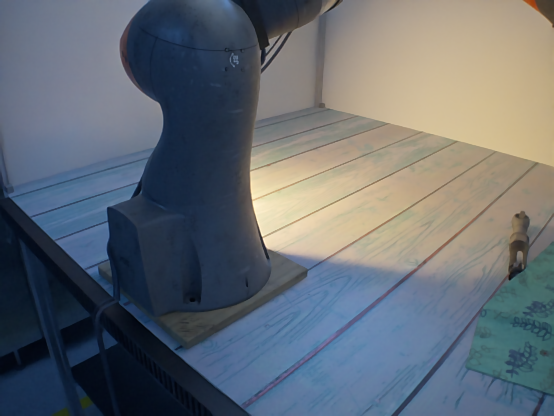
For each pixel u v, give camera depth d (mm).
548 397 553
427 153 1437
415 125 1674
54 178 1187
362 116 1825
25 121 1108
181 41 549
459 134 1564
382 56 1684
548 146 1363
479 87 1466
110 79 1248
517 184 1224
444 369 607
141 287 666
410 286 787
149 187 669
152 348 640
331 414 540
